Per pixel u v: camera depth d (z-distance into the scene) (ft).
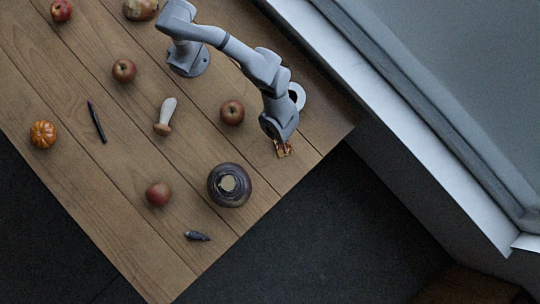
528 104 8.169
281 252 8.006
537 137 8.139
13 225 7.994
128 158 5.447
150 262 5.387
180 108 5.481
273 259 7.999
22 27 5.522
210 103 5.486
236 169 5.114
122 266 5.382
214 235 5.409
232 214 5.422
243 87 5.498
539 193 8.086
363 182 8.076
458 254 7.123
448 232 6.616
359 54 4.856
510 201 4.630
